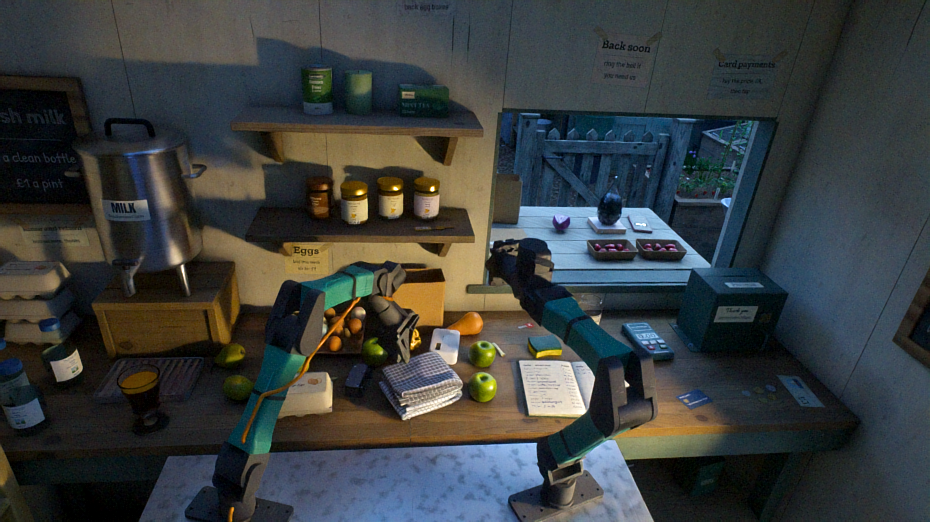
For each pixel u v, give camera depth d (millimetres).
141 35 1350
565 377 1526
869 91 1436
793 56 1542
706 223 3976
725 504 1728
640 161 3814
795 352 1697
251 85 1430
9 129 1405
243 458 1010
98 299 1430
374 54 1426
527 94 1514
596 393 891
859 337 1466
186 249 1396
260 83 1430
